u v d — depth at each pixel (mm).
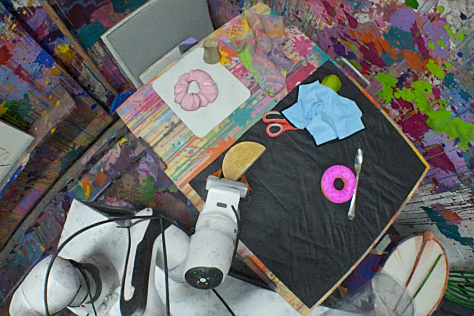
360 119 813
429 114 733
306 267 720
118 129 1639
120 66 1281
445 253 884
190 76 801
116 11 969
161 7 1092
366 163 784
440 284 863
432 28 513
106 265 753
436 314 1366
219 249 492
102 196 1548
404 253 899
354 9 697
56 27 787
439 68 582
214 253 481
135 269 418
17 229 1478
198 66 841
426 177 944
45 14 699
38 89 893
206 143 792
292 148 791
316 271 717
